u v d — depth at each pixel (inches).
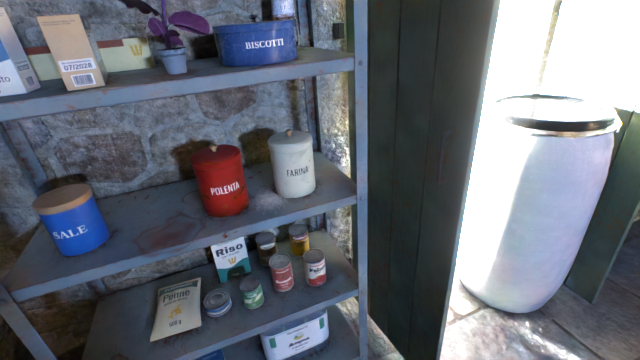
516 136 46.84
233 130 43.22
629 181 49.93
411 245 42.35
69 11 31.96
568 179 44.99
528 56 61.75
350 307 63.98
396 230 44.53
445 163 33.05
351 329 54.36
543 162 45.19
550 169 45.08
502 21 64.98
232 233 32.13
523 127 45.86
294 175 35.13
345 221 57.57
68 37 22.18
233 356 51.54
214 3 36.41
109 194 40.47
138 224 33.98
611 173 52.18
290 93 44.16
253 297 40.49
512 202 49.54
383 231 47.68
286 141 34.24
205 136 41.99
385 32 35.57
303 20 40.41
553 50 57.49
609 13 48.26
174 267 48.22
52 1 31.18
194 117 40.66
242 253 45.51
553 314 59.31
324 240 52.76
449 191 33.64
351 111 46.36
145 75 28.13
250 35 27.27
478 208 55.15
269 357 47.76
